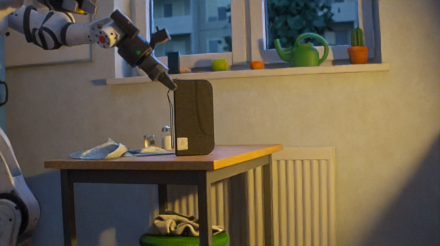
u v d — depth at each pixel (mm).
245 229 2429
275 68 2631
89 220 2796
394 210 2313
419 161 2275
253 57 2641
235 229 2440
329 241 2307
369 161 2344
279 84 2463
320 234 2321
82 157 1775
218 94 2556
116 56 2738
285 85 2455
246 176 2424
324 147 2340
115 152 1746
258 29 2630
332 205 2300
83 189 2802
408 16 2273
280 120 2466
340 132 2382
